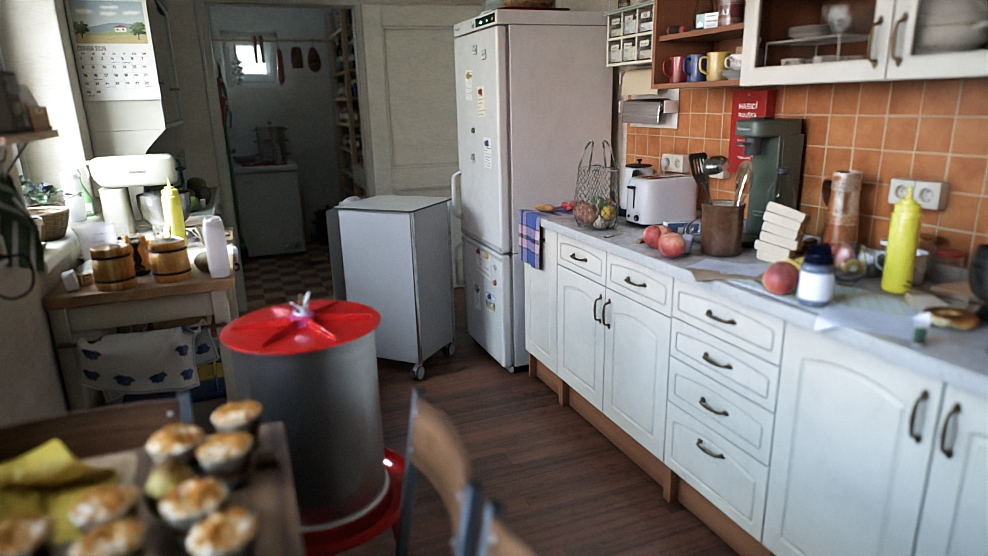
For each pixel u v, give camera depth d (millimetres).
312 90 6279
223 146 4117
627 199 2603
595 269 2457
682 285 1968
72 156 2611
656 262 2046
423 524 2143
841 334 1426
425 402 1233
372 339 1610
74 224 2445
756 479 1768
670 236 2025
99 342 1939
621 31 2812
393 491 1791
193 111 4009
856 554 1486
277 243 5953
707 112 2594
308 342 1475
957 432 1231
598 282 2448
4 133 1513
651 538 2045
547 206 2893
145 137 2840
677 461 2109
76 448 1241
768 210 1989
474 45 3078
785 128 2093
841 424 1480
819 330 1481
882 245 1948
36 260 1665
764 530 1763
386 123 4368
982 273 1396
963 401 1213
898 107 1847
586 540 2044
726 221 2012
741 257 2042
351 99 5385
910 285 1625
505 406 2952
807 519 1613
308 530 1561
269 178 5786
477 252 3375
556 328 2849
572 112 3047
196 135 4048
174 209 2431
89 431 1247
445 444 1152
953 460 1245
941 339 1332
